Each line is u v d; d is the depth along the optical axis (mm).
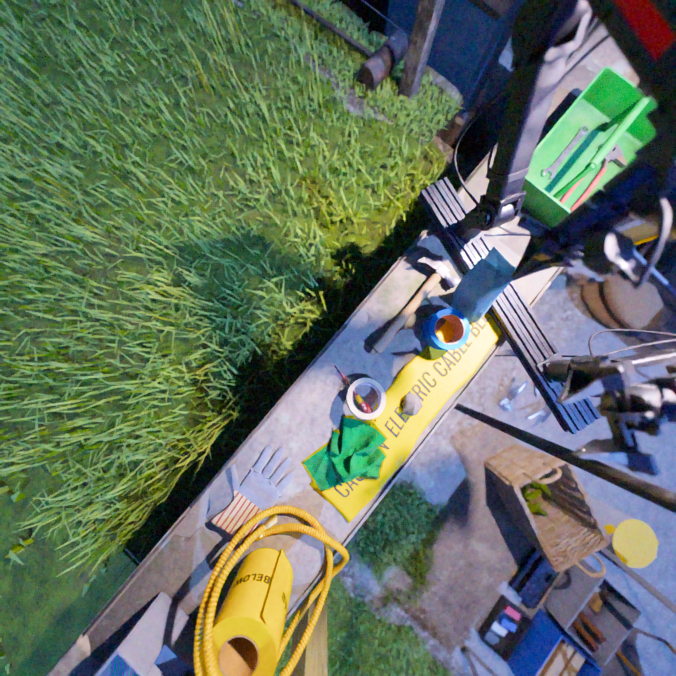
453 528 1475
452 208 616
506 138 398
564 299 1602
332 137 1086
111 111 1064
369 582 1446
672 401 294
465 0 950
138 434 920
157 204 1025
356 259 1024
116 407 929
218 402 945
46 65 1080
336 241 1030
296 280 1007
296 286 1005
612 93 631
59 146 1042
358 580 1446
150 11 1130
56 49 1092
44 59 1083
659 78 233
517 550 1467
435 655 1415
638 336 1582
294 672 647
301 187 1054
